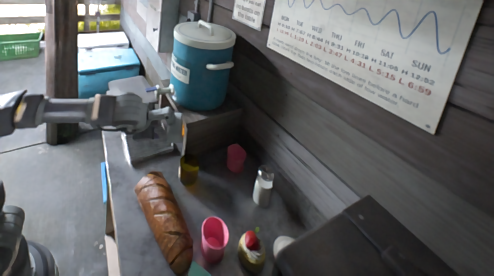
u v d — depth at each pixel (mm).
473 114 448
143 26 2669
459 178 460
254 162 971
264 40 942
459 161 460
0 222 555
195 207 776
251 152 988
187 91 962
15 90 2598
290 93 826
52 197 1543
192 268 594
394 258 389
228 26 1167
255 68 988
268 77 921
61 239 1329
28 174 1679
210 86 951
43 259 684
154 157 951
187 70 945
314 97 742
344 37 655
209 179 881
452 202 468
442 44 479
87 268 1220
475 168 442
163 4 1672
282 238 705
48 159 1811
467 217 450
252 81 1005
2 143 1910
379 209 486
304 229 745
